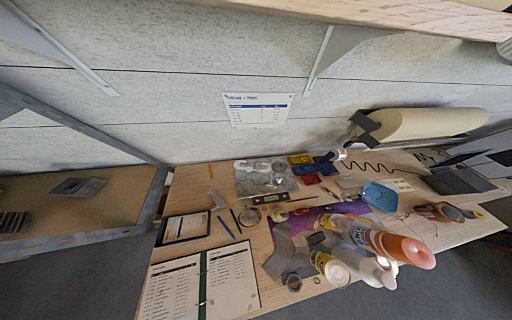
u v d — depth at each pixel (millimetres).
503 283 1057
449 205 519
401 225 493
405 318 876
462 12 97
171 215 420
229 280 342
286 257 391
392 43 250
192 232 410
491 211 1420
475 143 886
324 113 419
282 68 259
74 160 427
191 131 391
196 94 280
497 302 974
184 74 239
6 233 308
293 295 341
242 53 223
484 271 1102
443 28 105
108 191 432
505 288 1036
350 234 370
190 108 312
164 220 419
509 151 734
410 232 479
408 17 94
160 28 179
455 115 383
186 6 165
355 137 526
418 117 352
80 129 288
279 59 243
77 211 384
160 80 242
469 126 426
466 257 1162
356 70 292
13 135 299
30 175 445
